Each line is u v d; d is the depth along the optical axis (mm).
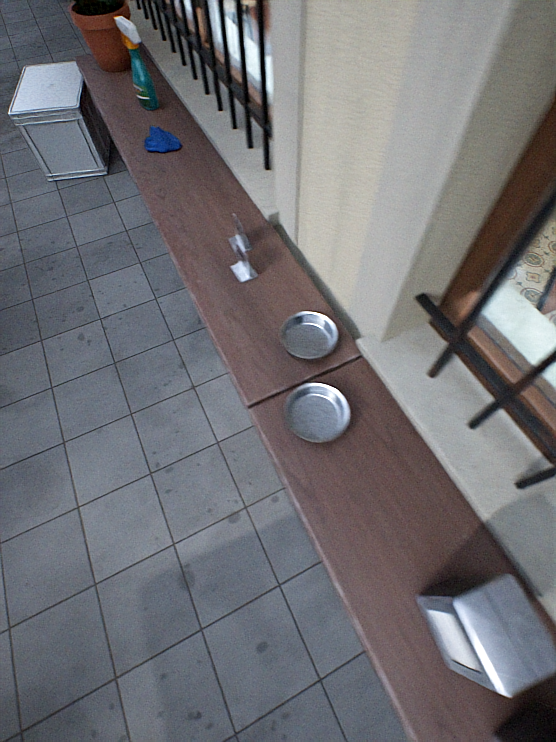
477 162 468
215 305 863
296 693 1209
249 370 778
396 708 516
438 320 657
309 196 823
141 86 1217
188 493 1520
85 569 1391
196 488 1530
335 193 721
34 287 2074
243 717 1182
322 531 625
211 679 1229
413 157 497
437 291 712
